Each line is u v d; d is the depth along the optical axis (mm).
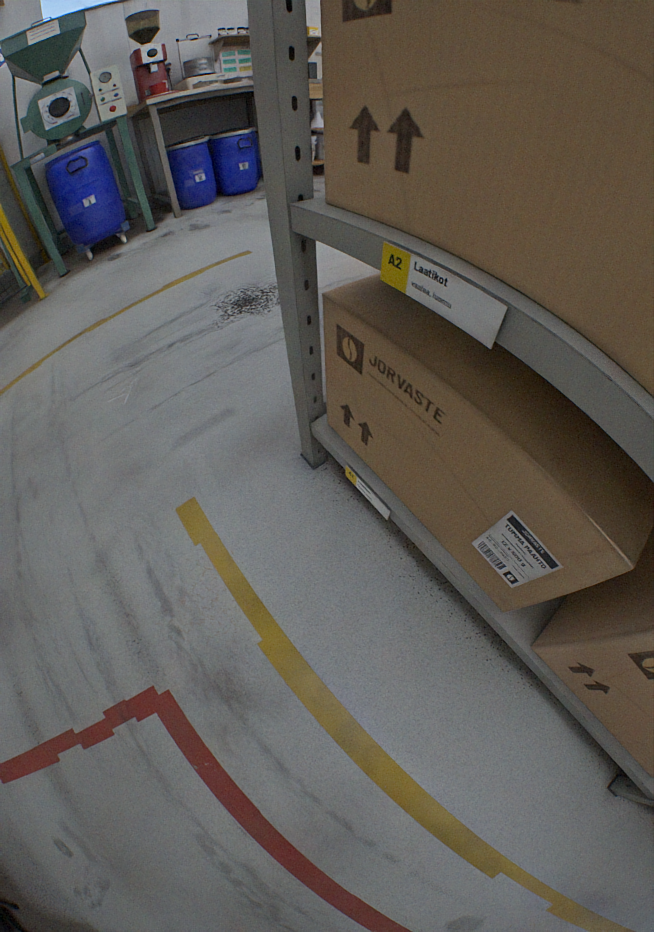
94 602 525
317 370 466
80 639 482
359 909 209
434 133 130
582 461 224
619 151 65
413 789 359
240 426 739
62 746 353
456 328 307
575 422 244
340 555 585
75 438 738
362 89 134
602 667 238
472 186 140
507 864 235
